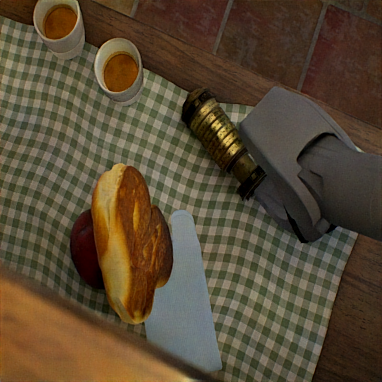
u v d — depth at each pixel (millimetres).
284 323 788
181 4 1760
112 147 832
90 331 194
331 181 588
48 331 196
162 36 844
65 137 847
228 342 796
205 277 806
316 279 786
